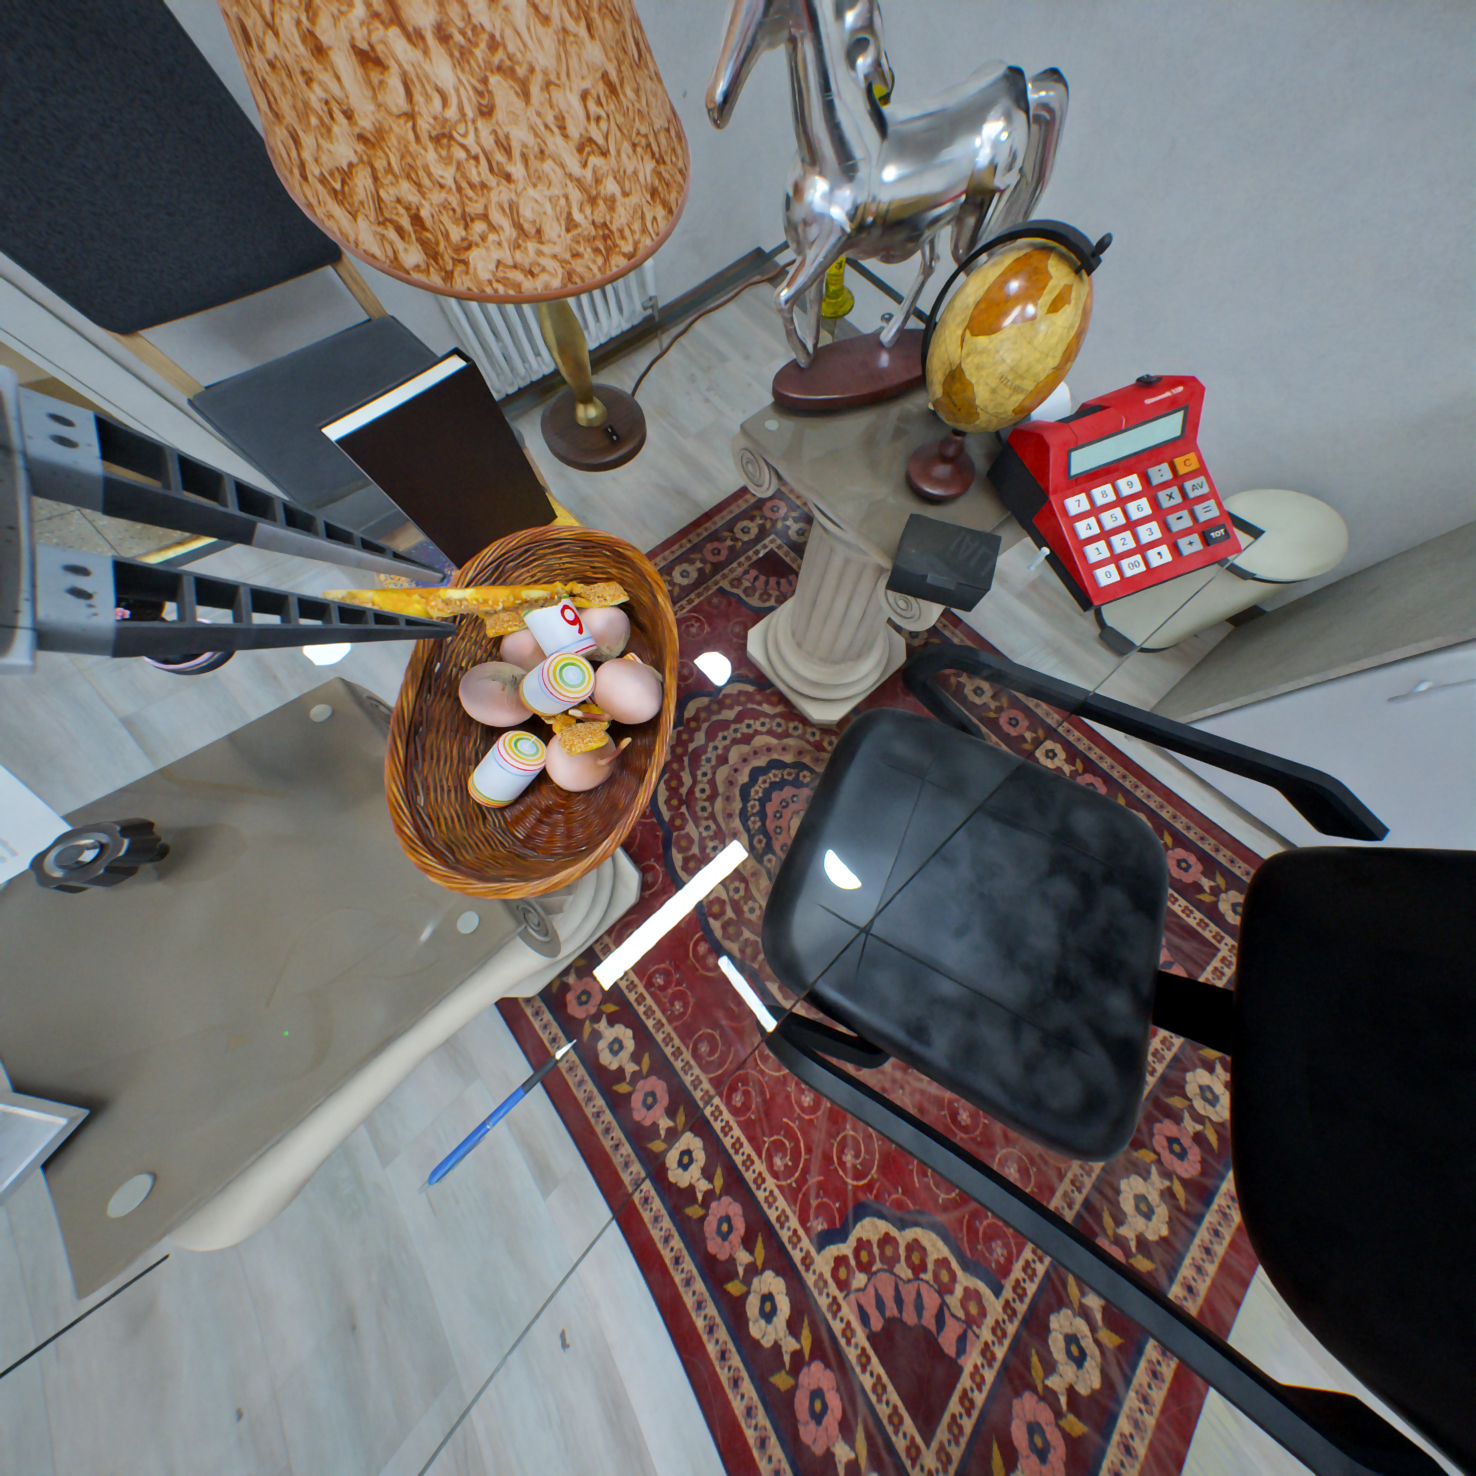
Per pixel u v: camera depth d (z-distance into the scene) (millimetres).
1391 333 1074
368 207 409
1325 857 653
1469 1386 474
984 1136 1088
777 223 1837
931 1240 1036
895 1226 1039
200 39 1050
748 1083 1102
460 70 366
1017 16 1188
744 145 1695
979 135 557
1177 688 1417
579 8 385
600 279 437
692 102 1533
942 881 732
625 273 445
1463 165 965
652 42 1407
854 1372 983
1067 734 1392
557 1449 960
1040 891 732
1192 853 1294
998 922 716
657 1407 971
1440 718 934
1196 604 1279
